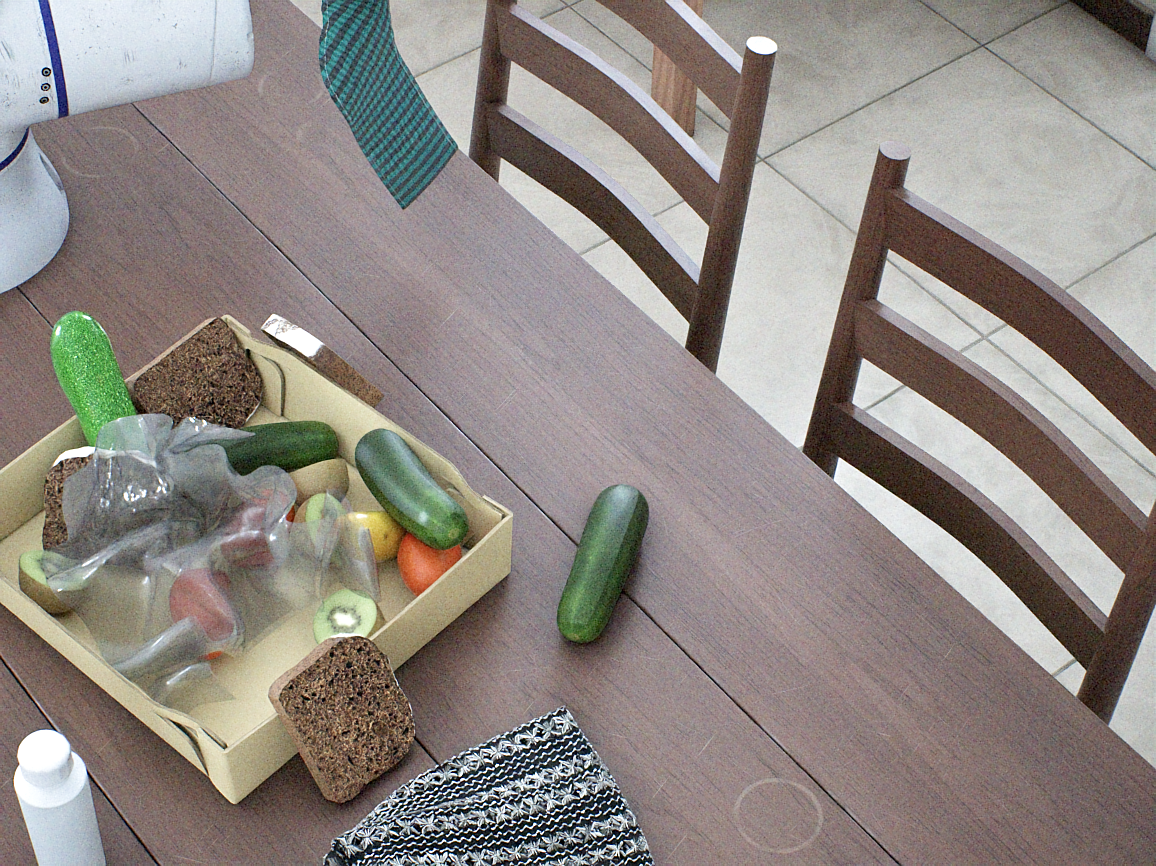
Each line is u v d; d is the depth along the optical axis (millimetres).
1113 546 1963
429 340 2050
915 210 2000
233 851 1695
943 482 2117
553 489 1936
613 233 2401
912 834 1715
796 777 1748
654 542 1900
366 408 1902
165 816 1714
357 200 2172
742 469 1955
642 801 1732
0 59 1937
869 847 1707
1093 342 1907
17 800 1720
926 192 3335
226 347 1949
